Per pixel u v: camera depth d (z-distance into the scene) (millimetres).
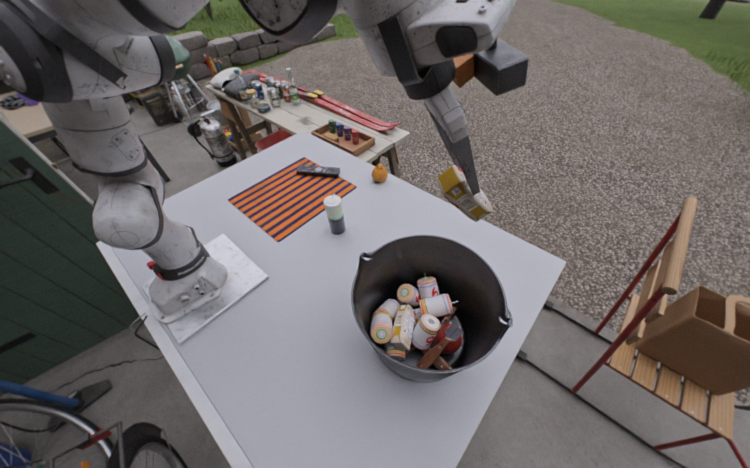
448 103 282
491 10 205
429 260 765
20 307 1260
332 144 1562
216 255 962
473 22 205
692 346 978
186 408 1391
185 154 2928
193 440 1305
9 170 1002
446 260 744
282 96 2029
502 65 248
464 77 296
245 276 902
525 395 1393
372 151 1560
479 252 960
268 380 709
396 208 1114
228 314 831
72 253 1265
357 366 725
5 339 1295
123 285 911
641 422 1308
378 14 221
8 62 339
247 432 638
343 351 752
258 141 2358
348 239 1013
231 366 733
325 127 1686
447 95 283
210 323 813
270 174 1285
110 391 1451
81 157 513
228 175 1288
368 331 687
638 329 968
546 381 1432
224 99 2217
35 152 1019
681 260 816
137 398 1426
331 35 5621
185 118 3471
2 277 1160
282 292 875
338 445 618
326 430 636
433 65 261
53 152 2791
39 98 374
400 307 732
